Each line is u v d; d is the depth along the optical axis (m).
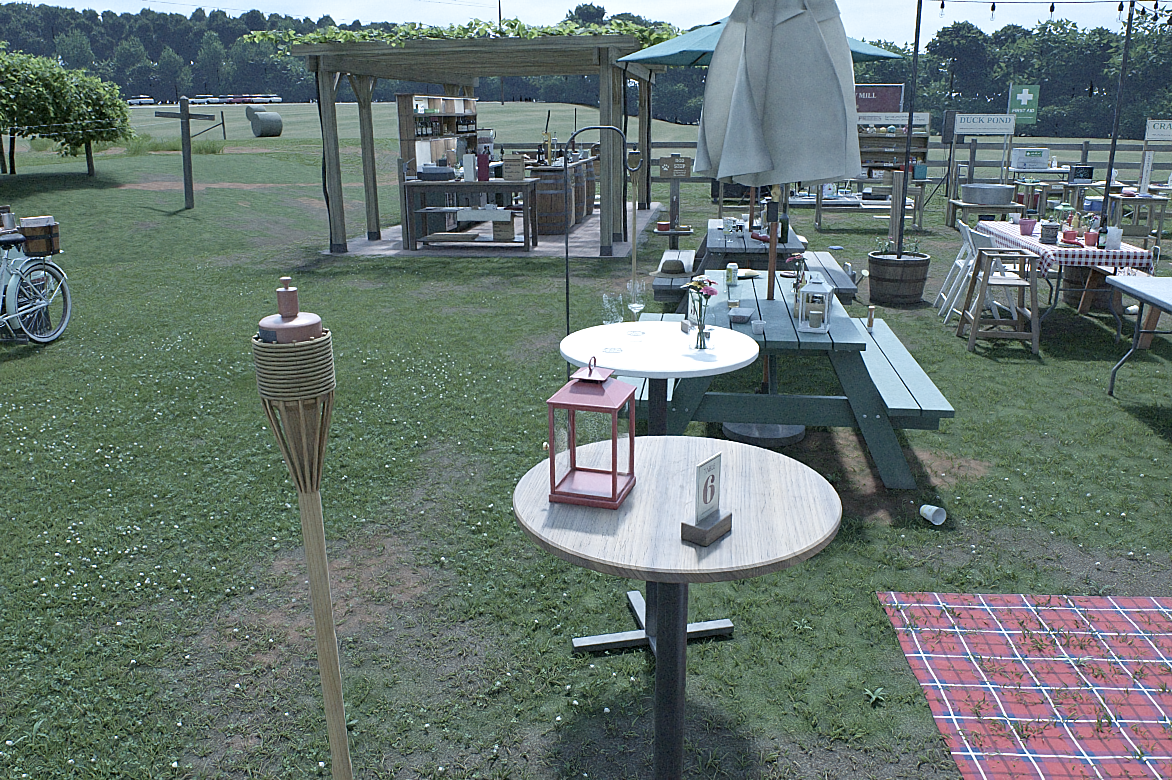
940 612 3.118
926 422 4.125
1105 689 2.696
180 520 3.948
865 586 3.338
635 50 11.158
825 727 2.568
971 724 2.558
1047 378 5.907
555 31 10.894
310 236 13.384
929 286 9.072
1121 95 7.670
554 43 10.422
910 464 4.490
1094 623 3.052
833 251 11.402
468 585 3.345
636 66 13.302
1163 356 6.412
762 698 2.704
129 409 5.481
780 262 8.110
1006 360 6.346
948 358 6.413
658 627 1.712
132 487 4.301
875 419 4.117
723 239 7.002
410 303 8.480
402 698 2.723
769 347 3.898
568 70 16.070
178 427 5.150
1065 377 5.925
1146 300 5.024
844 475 4.366
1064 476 4.267
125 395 5.677
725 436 4.915
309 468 1.267
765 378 4.857
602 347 2.652
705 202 17.801
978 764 2.394
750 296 4.822
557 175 12.898
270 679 2.817
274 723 2.608
